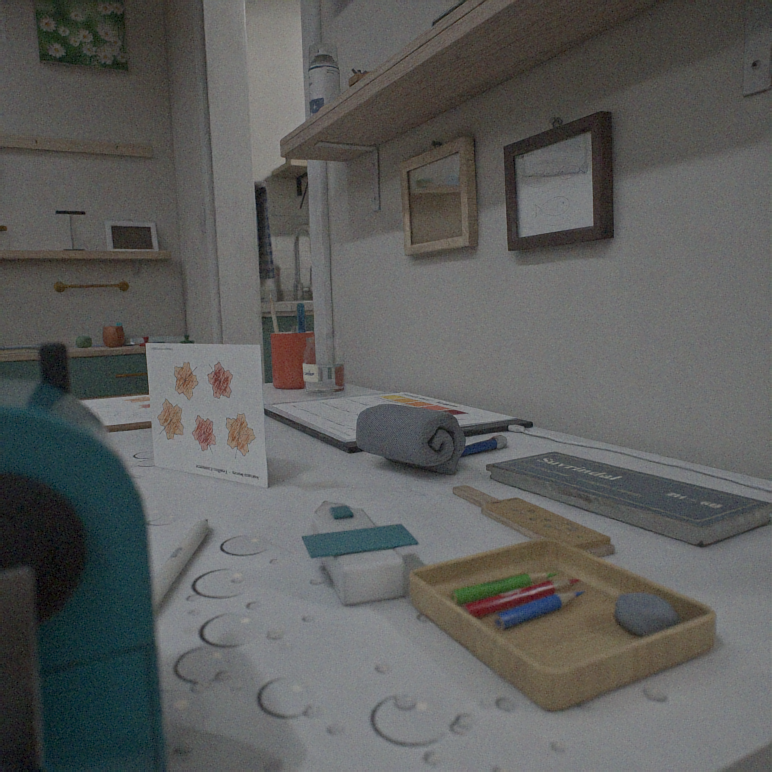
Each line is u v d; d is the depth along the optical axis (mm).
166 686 255
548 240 711
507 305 809
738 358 544
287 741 220
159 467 611
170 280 2634
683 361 592
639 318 631
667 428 613
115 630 163
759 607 304
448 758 210
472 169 837
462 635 273
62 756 160
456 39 648
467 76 752
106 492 159
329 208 1272
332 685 252
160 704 170
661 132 592
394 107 863
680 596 281
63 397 198
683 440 599
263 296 2802
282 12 2734
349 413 834
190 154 2330
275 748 217
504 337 820
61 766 160
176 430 591
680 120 574
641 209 618
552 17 601
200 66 2027
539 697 231
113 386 2266
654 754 209
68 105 2410
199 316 2426
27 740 142
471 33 632
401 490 511
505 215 798
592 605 302
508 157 752
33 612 140
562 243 695
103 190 2491
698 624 259
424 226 952
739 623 290
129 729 167
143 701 168
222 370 545
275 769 207
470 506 466
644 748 212
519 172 750
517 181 755
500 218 807
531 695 235
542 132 700
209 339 2310
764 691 240
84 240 2478
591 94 661
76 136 2432
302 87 2804
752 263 527
